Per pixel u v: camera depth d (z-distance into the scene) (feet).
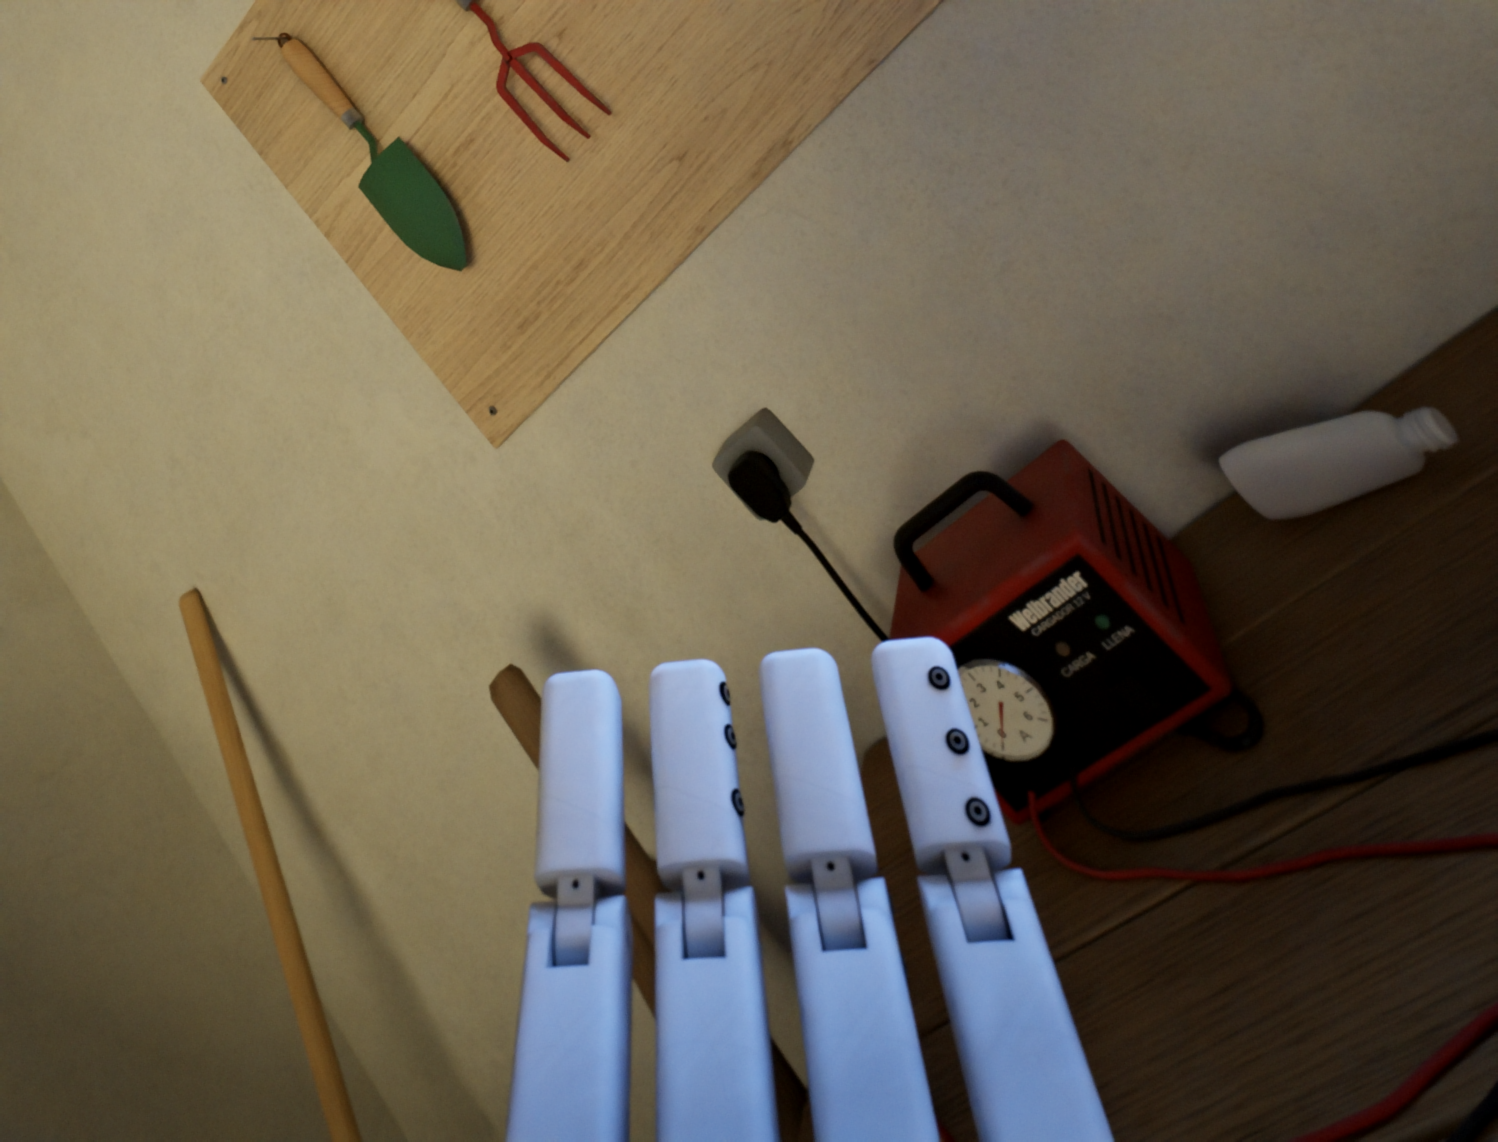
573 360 3.172
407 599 3.552
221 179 3.871
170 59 3.968
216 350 3.910
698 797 0.503
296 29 3.614
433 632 3.508
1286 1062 1.343
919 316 2.771
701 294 3.043
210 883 3.838
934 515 2.312
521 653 3.357
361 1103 3.622
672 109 3.003
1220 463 2.241
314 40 3.580
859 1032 0.407
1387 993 1.313
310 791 3.774
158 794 3.953
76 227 4.234
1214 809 1.755
